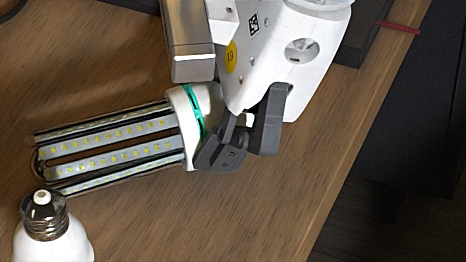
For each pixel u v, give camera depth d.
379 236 1.835
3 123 0.925
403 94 1.670
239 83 0.780
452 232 1.839
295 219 0.857
